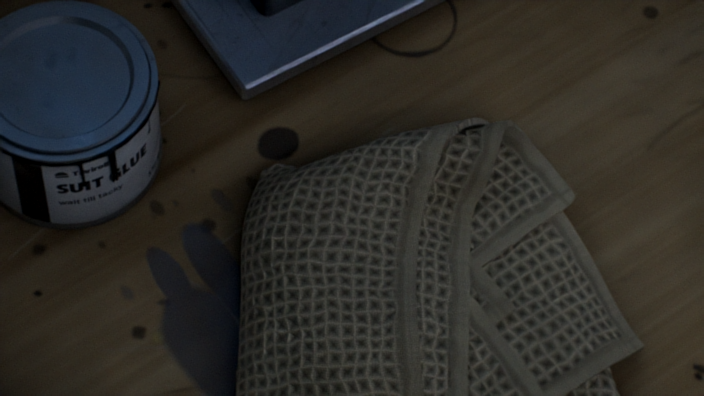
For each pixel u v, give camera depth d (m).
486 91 0.865
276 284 0.766
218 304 0.802
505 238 0.792
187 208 0.826
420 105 0.859
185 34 0.873
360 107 0.857
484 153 0.787
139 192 0.822
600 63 0.876
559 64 0.875
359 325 0.749
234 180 0.834
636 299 0.814
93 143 0.770
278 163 0.840
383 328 0.747
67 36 0.800
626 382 0.794
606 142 0.854
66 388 0.780
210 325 0.797
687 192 0.843
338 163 0.786
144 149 0.799
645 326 0.808
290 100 0.857
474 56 0.875
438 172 0.784
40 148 0.768
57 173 0.777
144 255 0.813
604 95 0.867
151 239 0.817
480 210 0.798
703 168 0.850
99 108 0.782
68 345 0.790
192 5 0.865
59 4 0.807
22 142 0.769
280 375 0.755
